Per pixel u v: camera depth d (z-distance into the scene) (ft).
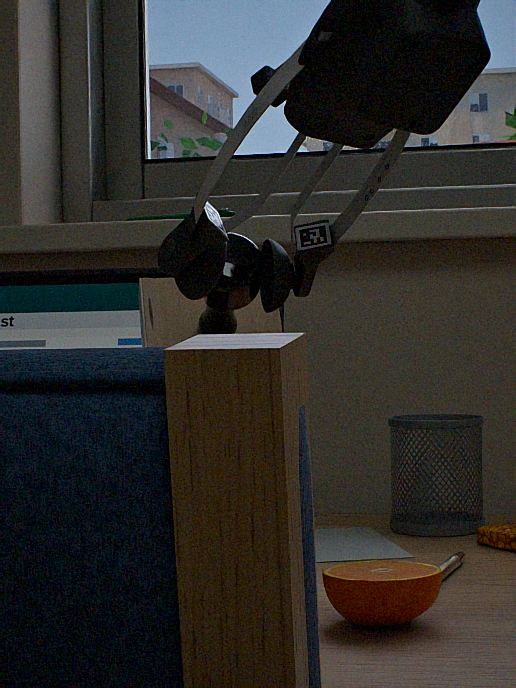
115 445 1.226
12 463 1.249
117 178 4.722
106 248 4.088
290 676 1.201
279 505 1.180
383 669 2.186
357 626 2.500
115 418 1.226
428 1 1.700
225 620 1.209
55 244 4.118
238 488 1.188
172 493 1.205
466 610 2.615
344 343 4.039
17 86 4.239
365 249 4.020
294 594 1.201
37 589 1.251
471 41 1.688
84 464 1.233
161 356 1.243
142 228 4.060
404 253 3.996
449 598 2.731
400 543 3.419
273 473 1.178
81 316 3.269
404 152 4.514
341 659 2.258
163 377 1.222
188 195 4.670
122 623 1.239
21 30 4.256
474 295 3.956
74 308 3.278
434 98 1.755
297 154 4.587
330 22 1.793
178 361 1.186
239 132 1.980
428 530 3.506
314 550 1.285
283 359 1.173
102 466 1.229
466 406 3.968
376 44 1.732
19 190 4.245
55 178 4.553
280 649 1.199
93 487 1.231
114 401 1.235
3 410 1.257
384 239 3.912
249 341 1.218
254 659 1.207
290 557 1.187
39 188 4.399
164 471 1.217
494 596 2.740
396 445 3.706
